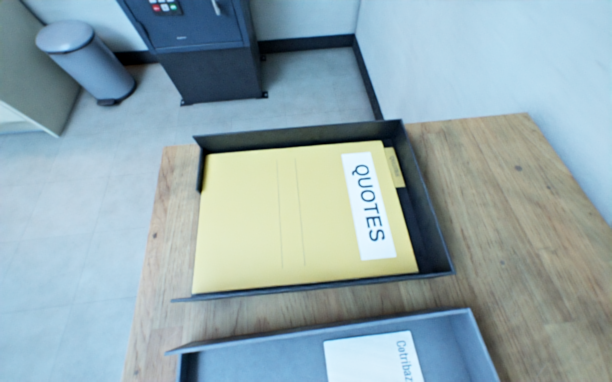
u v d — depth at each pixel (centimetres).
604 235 38.6
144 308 34.9
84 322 99.7
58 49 121.4
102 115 149.1
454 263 37.0
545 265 36.7
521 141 46.8
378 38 126.7
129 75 154.4
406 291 35.4
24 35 130.6
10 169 132.8
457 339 31.9
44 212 121.3
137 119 147.3
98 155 136.1
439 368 31.0
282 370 31.1
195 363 31.6
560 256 37.3
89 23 144.1
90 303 102.7
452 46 72.3
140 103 153.1
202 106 151.1
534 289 35.3
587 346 32.2
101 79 139.5
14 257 111.8
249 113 147.9
